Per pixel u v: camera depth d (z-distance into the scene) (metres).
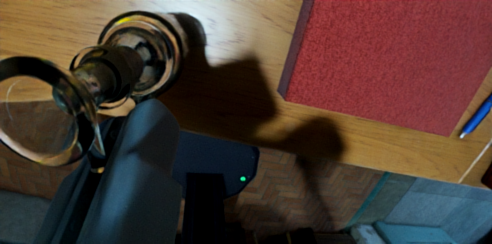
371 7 0.153
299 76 0.171
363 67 0.174
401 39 0.167
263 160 1.380
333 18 0.154
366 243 1.665
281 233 1.747
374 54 0.170
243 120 0.212
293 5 0.170
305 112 0.216
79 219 0.053
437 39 0.170
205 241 0.720
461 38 0.172
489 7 0.162
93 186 0.061
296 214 1.660
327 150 0.241
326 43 0.162
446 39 0.171
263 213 1.602
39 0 0.142
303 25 0.162
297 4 0.170
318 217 1.719
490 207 2.219
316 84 0.176
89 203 0.058
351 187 1.615
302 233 1.790
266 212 1.601
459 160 0.290
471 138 0.272
